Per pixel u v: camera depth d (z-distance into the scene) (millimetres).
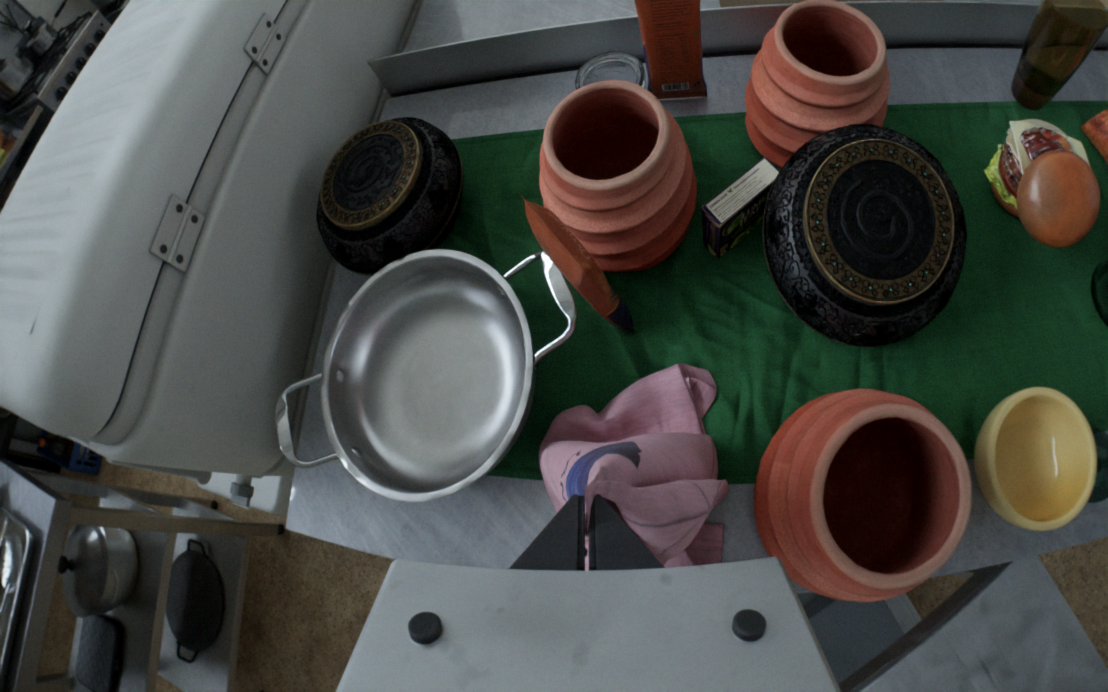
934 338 432
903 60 599
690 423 442
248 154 501
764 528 348
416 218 516
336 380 476
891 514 360
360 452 441
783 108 484
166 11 494
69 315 298
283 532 1277
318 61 628
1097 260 417
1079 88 521
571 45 670
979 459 334
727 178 566
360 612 1135
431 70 716
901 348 436
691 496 194
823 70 577
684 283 516
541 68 710
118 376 327
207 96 451
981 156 510
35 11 1541
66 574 719
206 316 429
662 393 458
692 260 527
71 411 285
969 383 402
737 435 434
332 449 496
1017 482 339
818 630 772
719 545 388
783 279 422
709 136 598
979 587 382
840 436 292
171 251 398
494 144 657
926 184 379
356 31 719
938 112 550
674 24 511
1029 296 423
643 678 62
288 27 578
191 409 394
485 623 72
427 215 523
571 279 365
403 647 65
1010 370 396
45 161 412
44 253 327
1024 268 438
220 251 455
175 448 377
